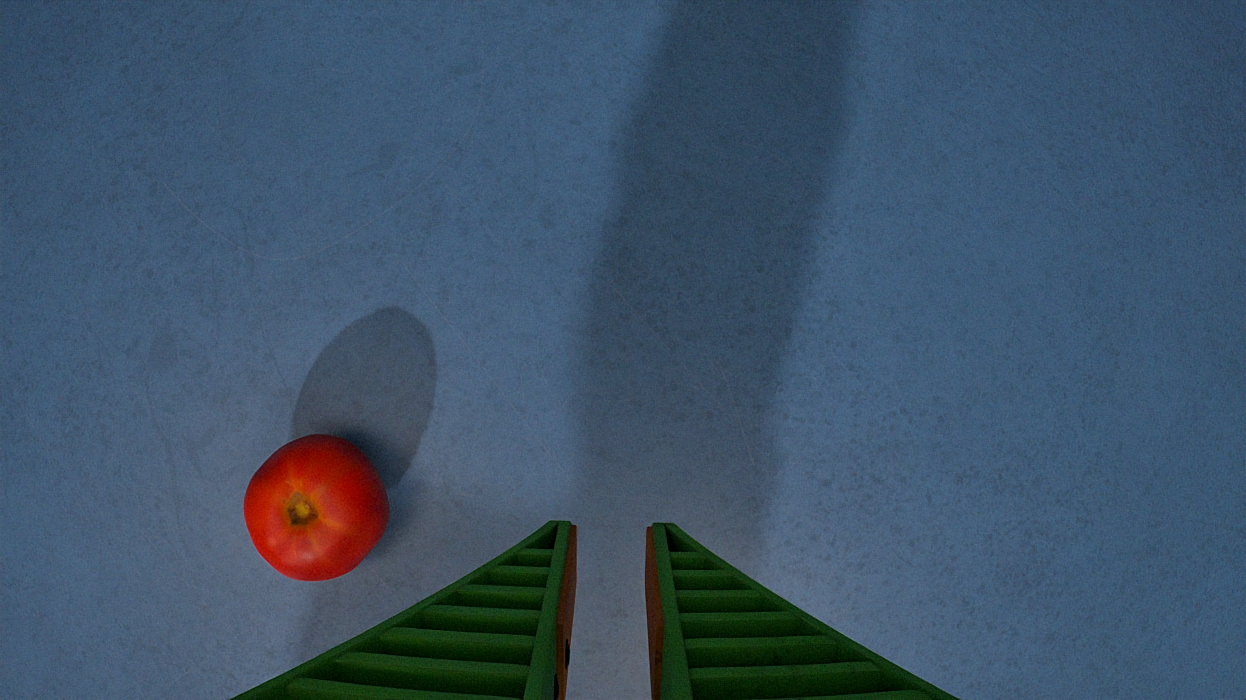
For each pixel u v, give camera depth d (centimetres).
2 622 34.0
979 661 39.6
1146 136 44.5
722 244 40.4
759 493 39.3
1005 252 42.2
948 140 42.5
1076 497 41.2
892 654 39.2
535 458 38.3
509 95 40.1
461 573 37.3
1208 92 45.8
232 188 38.0
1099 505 41.4
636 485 38.7
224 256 37.6
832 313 40.7
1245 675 41.6
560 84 40.4
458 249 39.0
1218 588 41.9
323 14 39.5
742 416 39.6
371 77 39.4
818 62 42.1
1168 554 41.7
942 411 40.8
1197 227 44.3
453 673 9.3
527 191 39.6
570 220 39.7
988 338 41.5
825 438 39.9
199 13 38.7
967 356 41.3
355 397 37.7
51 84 37.3
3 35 37.2
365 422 37.6
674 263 40.0
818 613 39.0
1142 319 43.0
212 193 37.9
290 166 38.5
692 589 12.5
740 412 39.6
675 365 39.5
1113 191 43.7
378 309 38.2
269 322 37.6
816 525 39.4
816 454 39.8
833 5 42.7
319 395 37.5
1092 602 40.7
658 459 38.9
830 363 40.4
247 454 36.8
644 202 40.2
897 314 41.1
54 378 35.8
